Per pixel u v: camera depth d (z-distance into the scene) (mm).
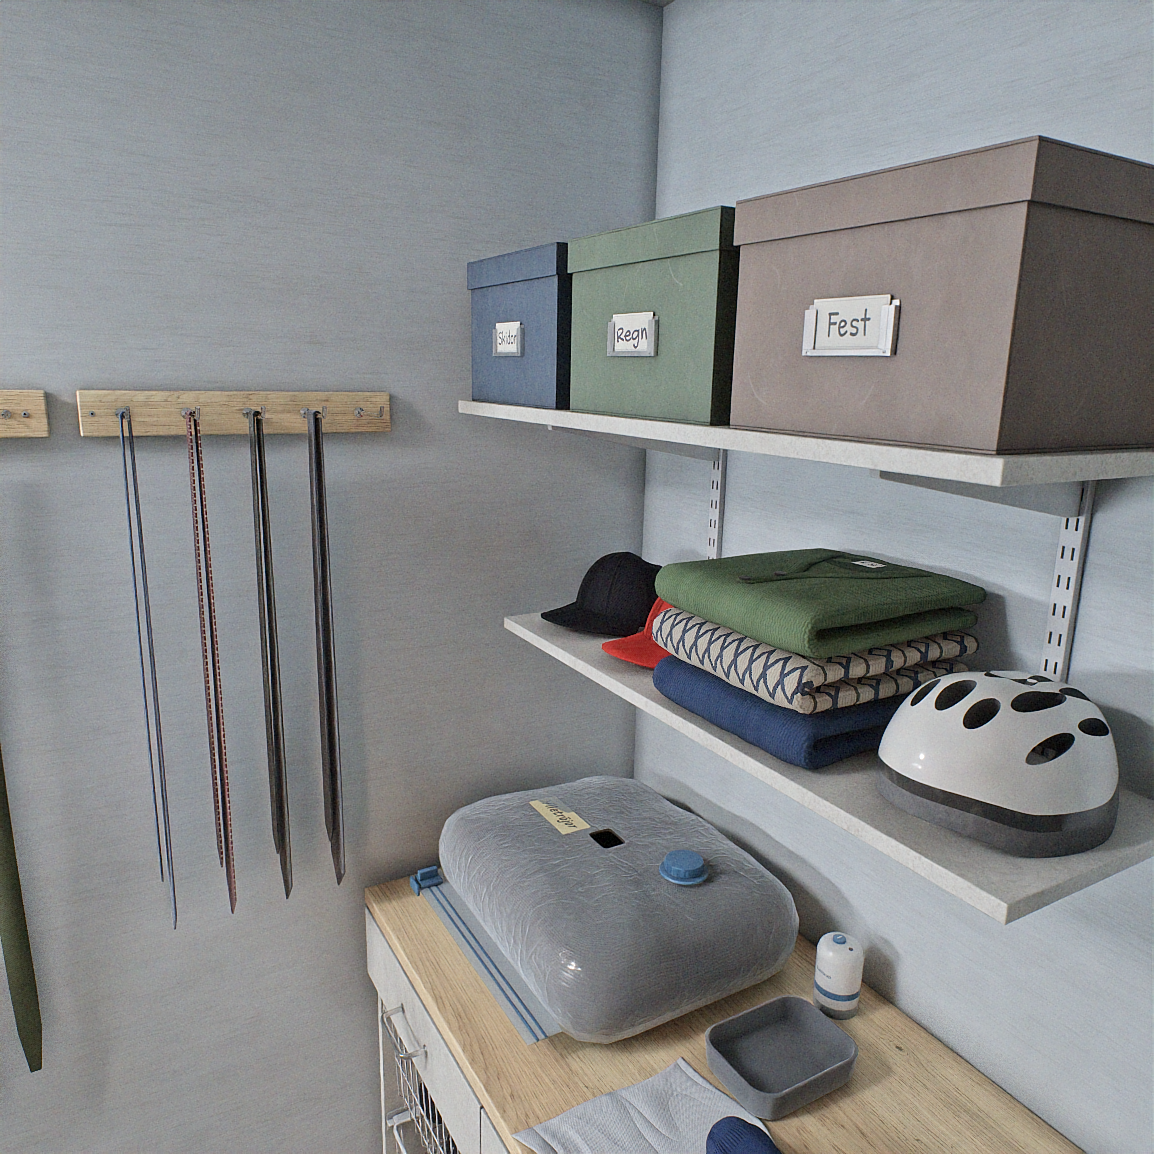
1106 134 886
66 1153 1364
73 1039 1333
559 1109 1049
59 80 1087
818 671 905
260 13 1180
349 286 1309
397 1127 1555
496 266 1238
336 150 1262
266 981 1472
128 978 1356
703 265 857
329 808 1365
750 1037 1161
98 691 1251
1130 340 668
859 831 842
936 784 783
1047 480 619
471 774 1590
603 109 1454
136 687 1276
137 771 1300
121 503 1217
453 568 1488
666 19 1466
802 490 1299
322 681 1325
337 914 1513
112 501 1211
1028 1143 1018
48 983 1299
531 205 1426
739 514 1426
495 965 1240
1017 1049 1075
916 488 1125
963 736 783
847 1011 1202
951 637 1020
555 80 1403
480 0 1319
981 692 807
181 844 1355
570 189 1454
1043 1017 1040
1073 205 592
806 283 743
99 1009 1344
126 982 1356
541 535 1561
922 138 1069
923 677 988
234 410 1250
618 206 1504
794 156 1250
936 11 1037
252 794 1394
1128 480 900
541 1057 1128
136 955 1355
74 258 1132
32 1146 1336
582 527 1600
